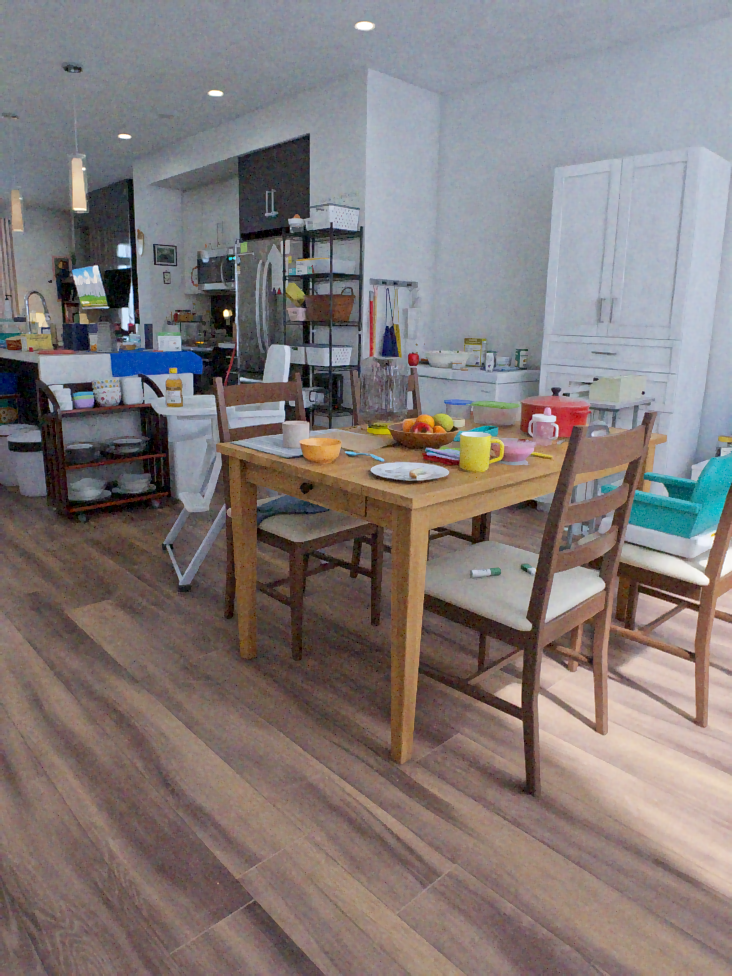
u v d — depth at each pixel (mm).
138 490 3974
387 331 4580
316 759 1734
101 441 4037
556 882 1344
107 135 5682
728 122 3290
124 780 1631
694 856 1407
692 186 3074
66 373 3812
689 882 1338
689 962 1156
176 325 6746
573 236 3575
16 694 1992
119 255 7906
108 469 4102
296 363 4671
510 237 4362
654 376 3365
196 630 2446
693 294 3248
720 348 3511
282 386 2558
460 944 1202
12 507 3963
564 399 2252
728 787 1627
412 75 4221
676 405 3352
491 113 4308
